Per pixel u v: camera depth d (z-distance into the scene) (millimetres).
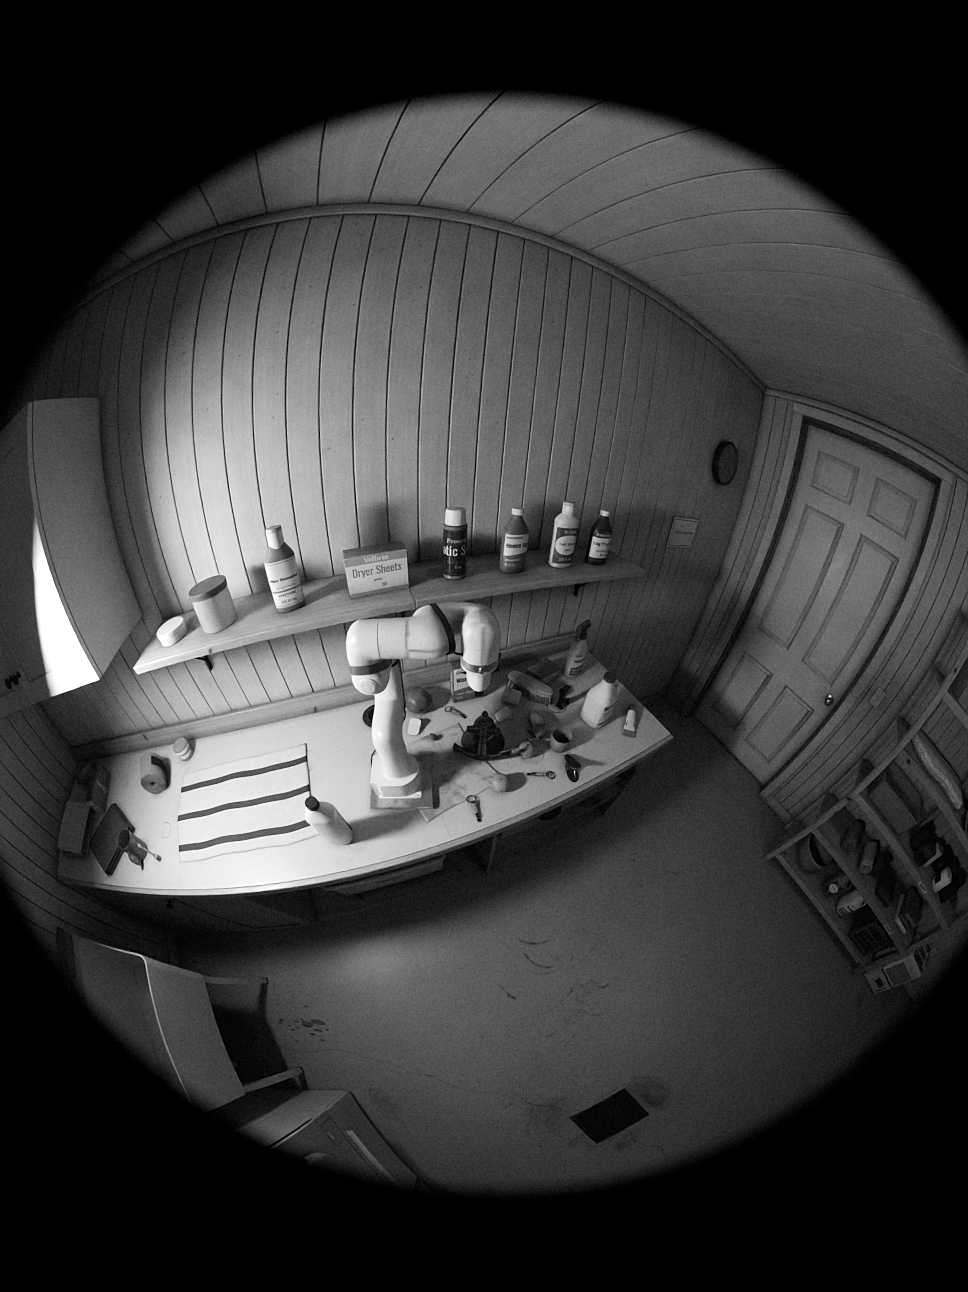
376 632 546
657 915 1177
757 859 1344
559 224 327
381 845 730
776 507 1356
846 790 1085
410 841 754
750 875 1265
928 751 484
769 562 1567
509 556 896
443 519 920
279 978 682
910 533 628
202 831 586
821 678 1363
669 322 713
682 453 1153
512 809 870
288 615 669
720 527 1611
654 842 1554
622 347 753
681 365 862
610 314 654
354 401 600
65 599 214
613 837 1596
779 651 1642
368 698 1156
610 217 252
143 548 476
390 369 585
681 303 621
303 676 988
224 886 487
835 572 1169
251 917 699
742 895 1168
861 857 746
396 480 785
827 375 532
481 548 1038
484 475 890
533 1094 368
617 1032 644
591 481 1061
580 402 850
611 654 1786
